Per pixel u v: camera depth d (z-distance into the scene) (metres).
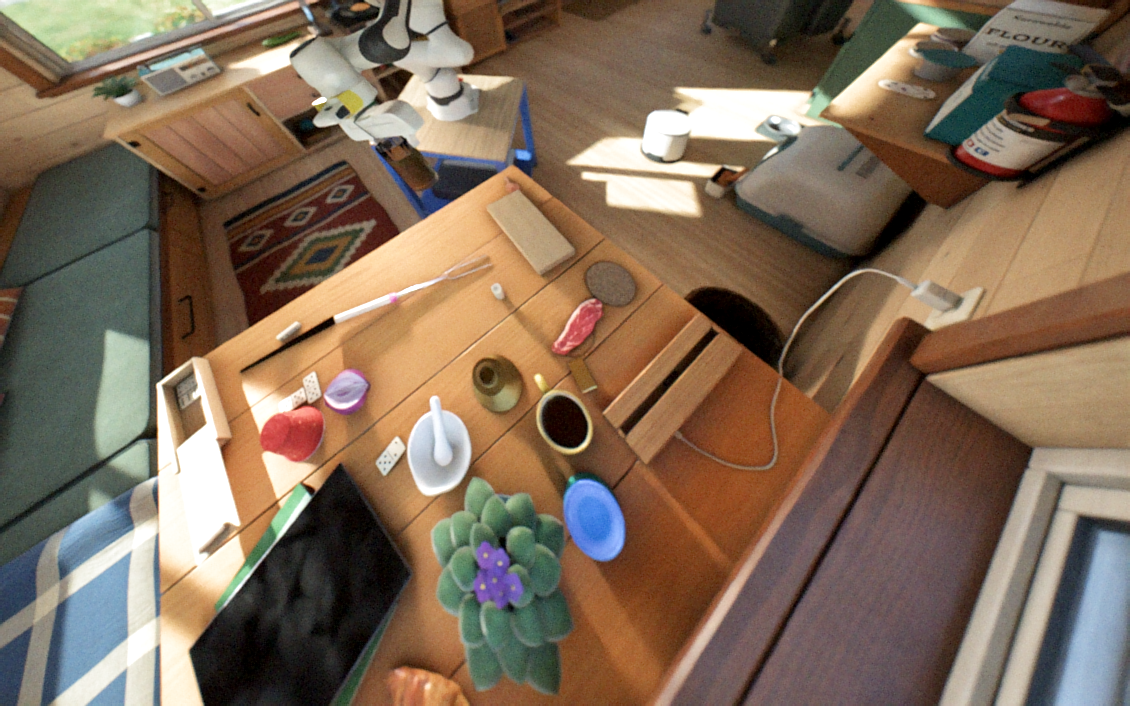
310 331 0.827
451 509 0.583
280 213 1.896
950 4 1.277
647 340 0.723
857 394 0.505
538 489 0.587
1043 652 0.324
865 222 1.176
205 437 0.674
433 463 0.617
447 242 0.957
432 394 0.705
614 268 0.837
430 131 1.298
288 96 1.911
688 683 0.360
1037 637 0.332
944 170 0.937
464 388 0.705
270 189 2.048
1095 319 0.333
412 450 0.616
